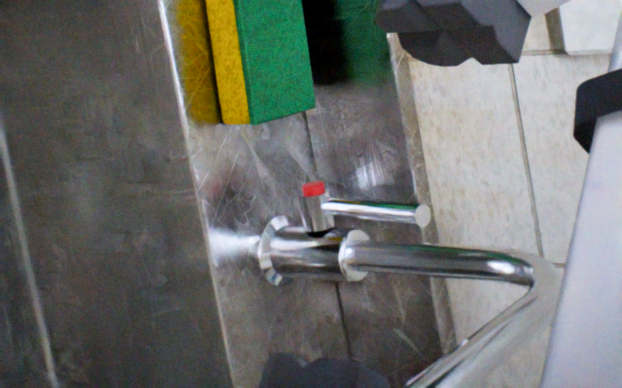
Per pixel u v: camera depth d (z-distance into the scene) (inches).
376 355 38.82
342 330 39.31
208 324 35.69
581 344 5.41
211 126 35.46
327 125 38.10
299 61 36.41
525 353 36.60
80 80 36.76
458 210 36.96
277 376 6.69
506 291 36.55
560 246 35.18
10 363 39.09
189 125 34.81
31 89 38.14
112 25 35.50
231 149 36.02
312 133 38.51
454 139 36.53
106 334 38.42
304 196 35.59
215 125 35.58
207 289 35.43
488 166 36.04
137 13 34.82
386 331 38.39
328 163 38.38
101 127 36.65
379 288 38.21
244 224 36.24
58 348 39.96
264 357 36.54
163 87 34.82
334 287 39.14
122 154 36.35
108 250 37.57
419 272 33.82
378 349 38.72
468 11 7.42
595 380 5.28
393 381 38.63
